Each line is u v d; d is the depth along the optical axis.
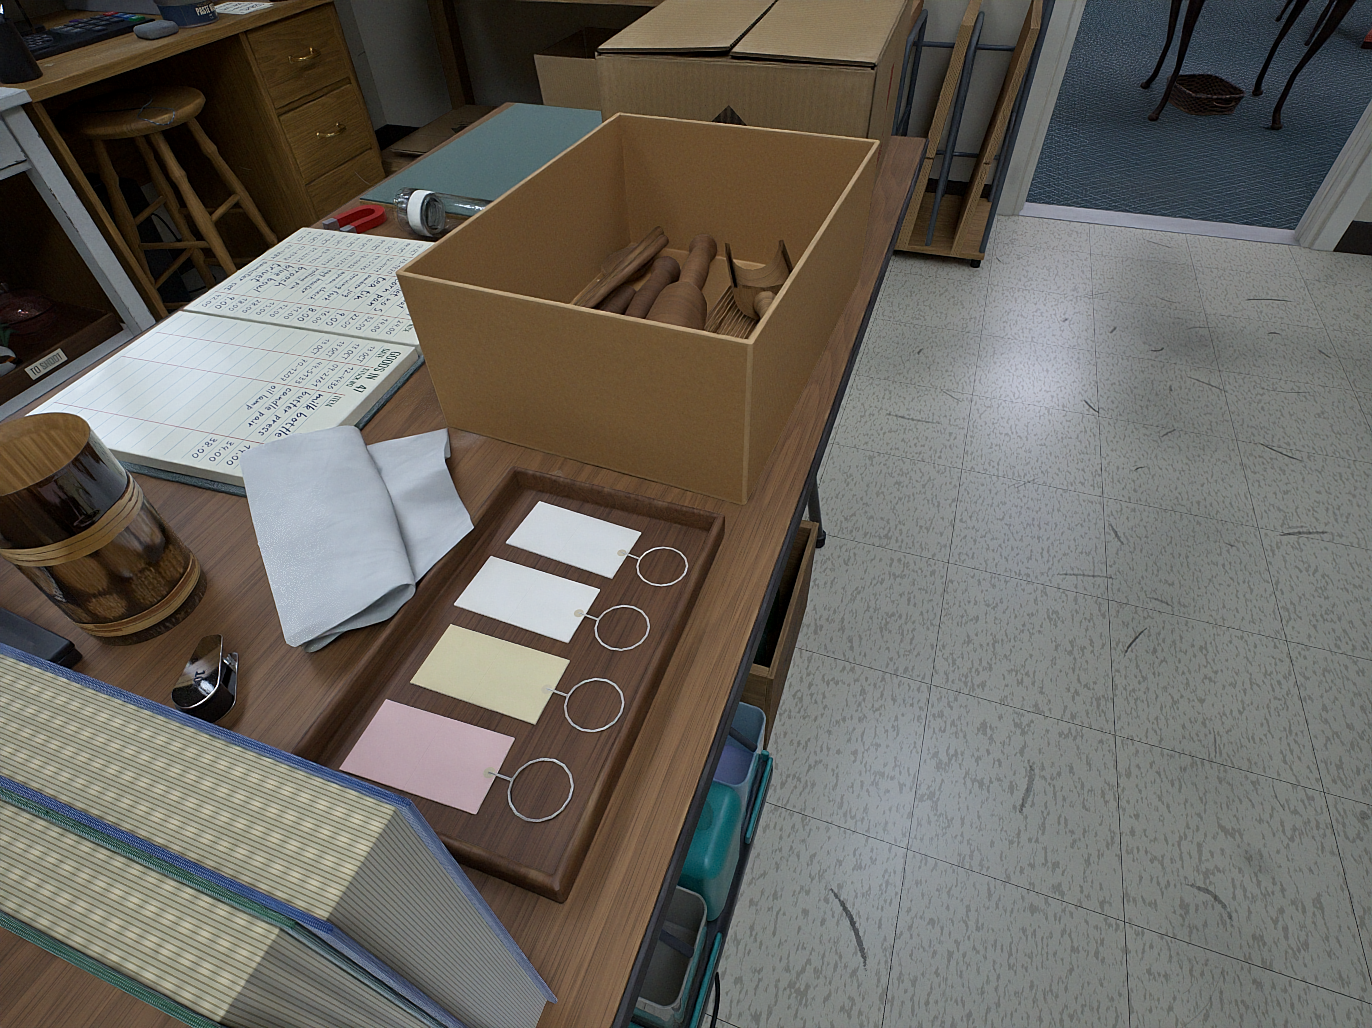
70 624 0.482
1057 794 1.164
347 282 0.767
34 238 1.824
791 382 0.577
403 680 0.438
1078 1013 0.962
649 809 0.384
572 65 2.126
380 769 0.398
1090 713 1.260
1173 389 1.885
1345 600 1.408
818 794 1.176
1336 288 2.205
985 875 1.083
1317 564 1.471
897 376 1.964
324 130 2.203
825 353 0.675
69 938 0.153
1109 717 1.254
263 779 0.176
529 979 0.293
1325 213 2.310
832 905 1.062
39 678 0.199
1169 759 1.198
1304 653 1.329
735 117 0.744
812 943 1.028
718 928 0.993
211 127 2.131
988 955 1.011
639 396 0.504
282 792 0.174
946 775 1.192
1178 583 1.449
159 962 0.150
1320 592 1.423
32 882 0.161
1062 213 2.613
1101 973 0.992
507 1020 0.279
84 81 1.569
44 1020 0.327
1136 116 3.284
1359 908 1.037
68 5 1.996
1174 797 1.155
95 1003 0.331
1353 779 1.166
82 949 0.152
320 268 0.791
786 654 1.193
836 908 1.059
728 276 0.774
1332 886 1.058
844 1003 0.978
